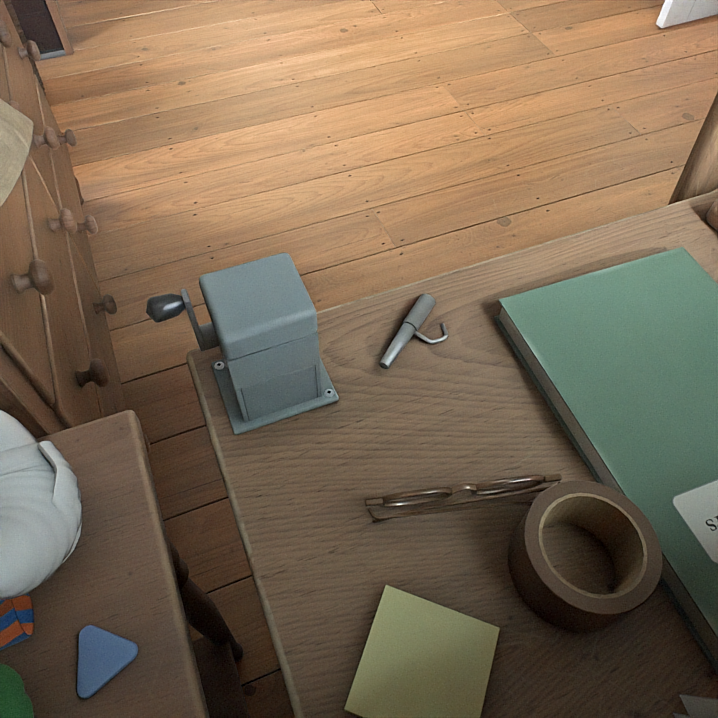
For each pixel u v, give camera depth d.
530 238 1.663
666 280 0.536
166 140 1.888
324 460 0.462
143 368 1.409
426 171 1.818
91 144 1.872
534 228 1.686
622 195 1.768
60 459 0.393
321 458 0.463
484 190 1.773
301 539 0.428
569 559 0.422
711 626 0.375
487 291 0.559
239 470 0.457
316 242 1.646
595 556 0.423
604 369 0.482
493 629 0.386
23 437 0.400
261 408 0.467
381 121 1.955
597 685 0.378
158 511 0.449
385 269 1.592
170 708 0.373
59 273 0.922
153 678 0.382
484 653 0.378
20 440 0.397
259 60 2.149
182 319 1.491
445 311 0.546
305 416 0.483
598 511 0.409
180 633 0.398
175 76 2.086
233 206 1.722
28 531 0.346
